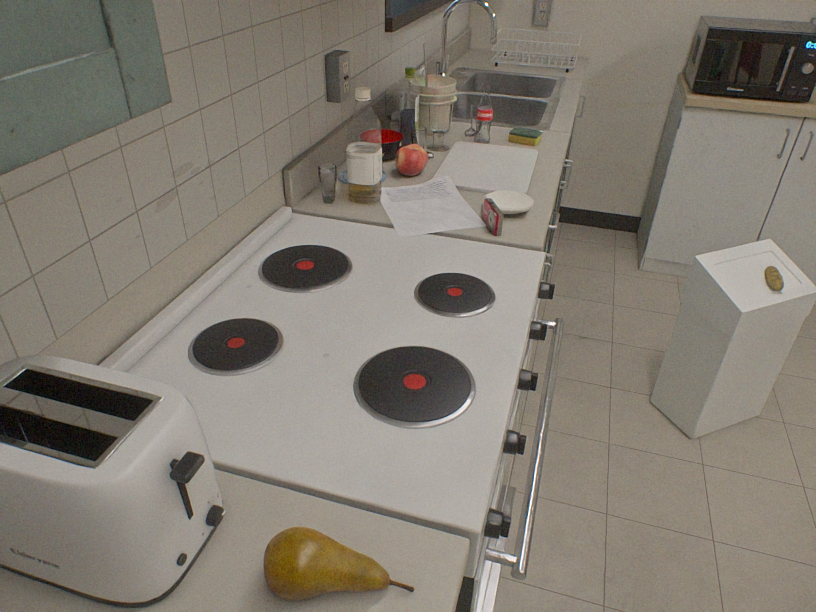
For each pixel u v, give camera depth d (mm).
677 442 2101
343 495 780
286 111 1411
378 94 2001
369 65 1874
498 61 2943
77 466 565
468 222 1445
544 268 2707
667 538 1779
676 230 2913
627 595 1629
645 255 3026
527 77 2703
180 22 1003
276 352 1016
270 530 729
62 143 421
